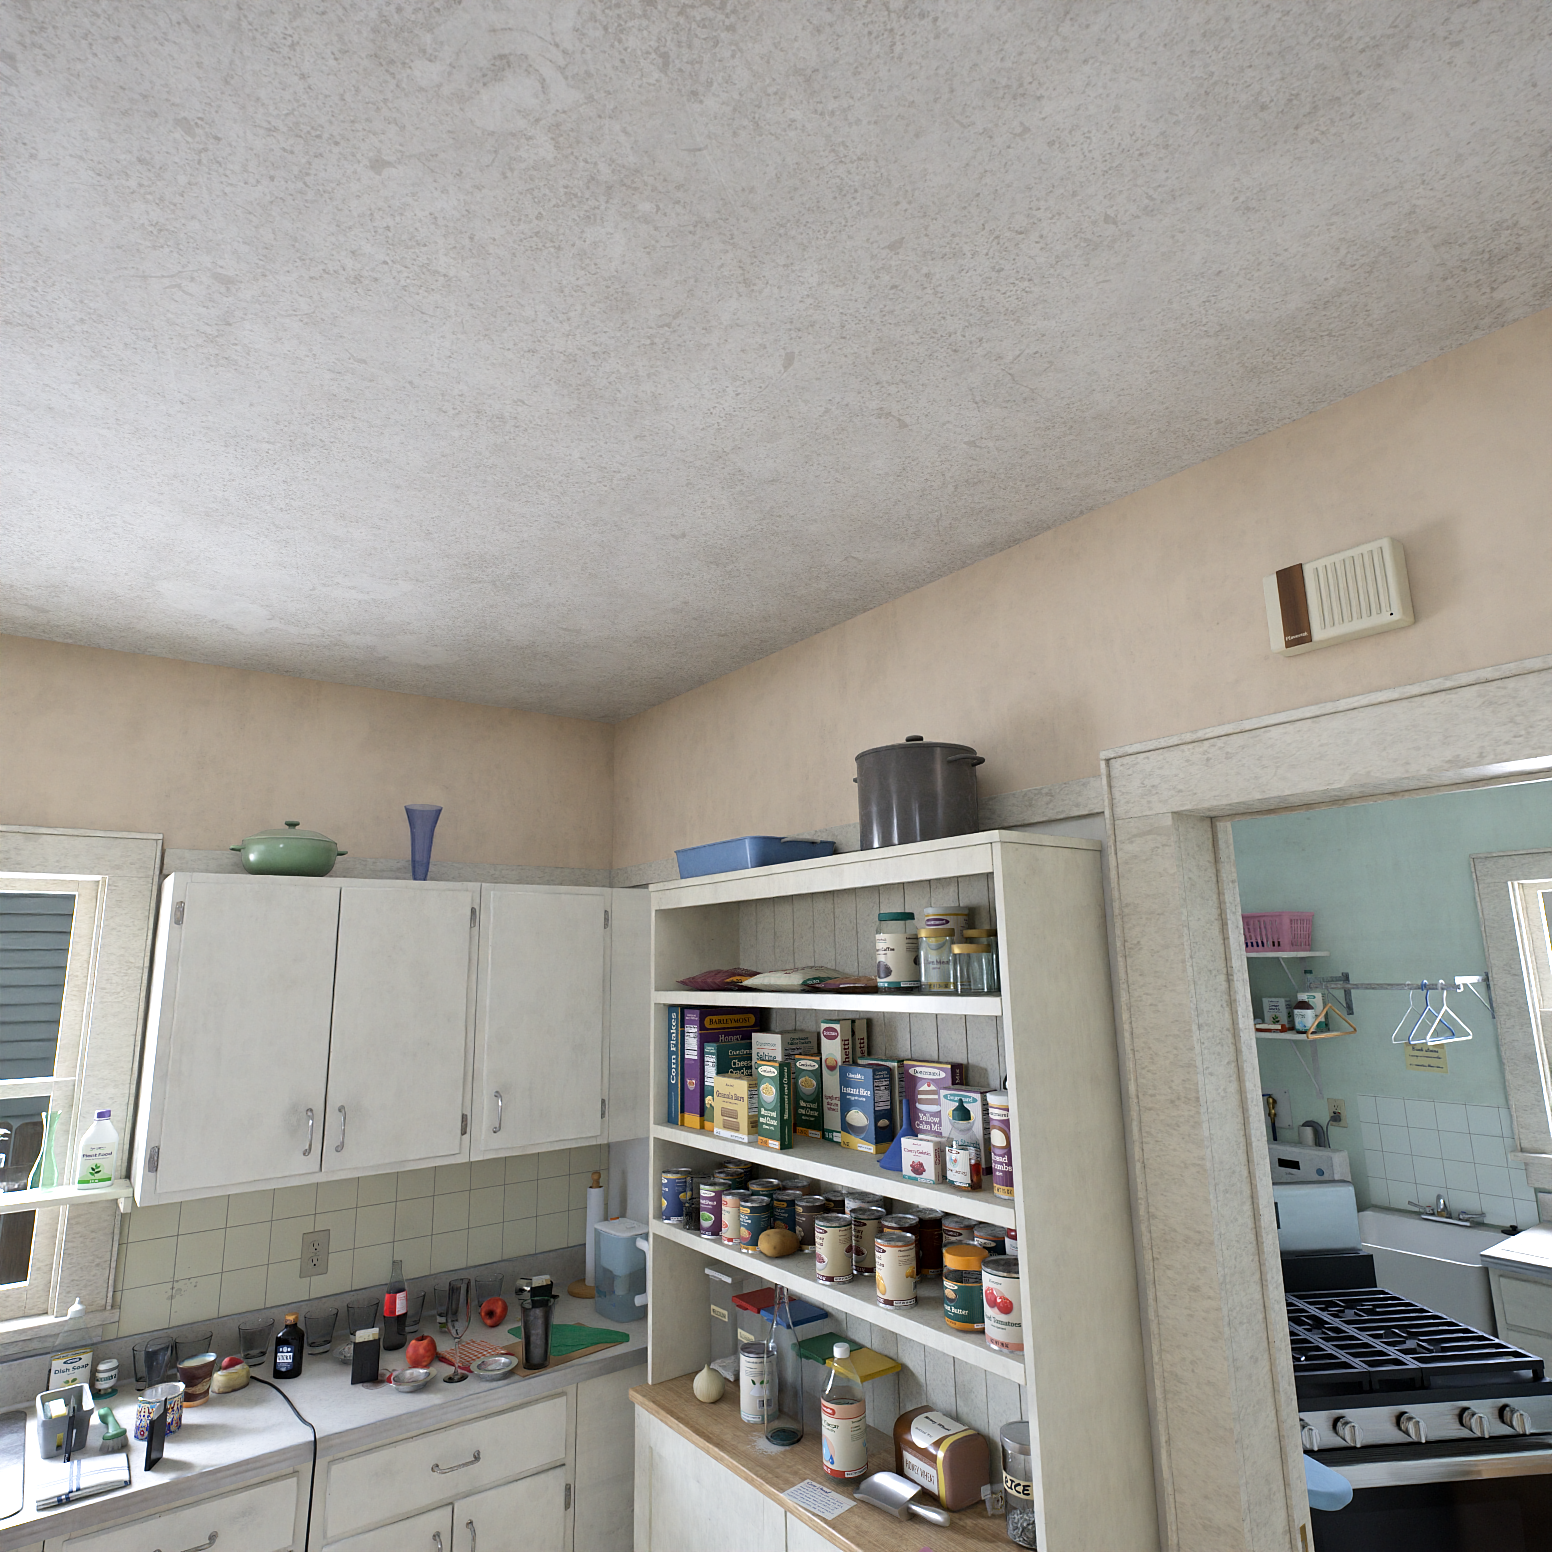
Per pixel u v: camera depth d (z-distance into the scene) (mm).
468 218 1140
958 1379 1937
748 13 902
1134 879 1729
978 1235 1828
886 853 1860
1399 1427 2191
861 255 1211
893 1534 1712
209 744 2713
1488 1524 2166
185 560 2061
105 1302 2360
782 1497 1844
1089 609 1891
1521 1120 3627
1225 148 1062
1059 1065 1639
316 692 2906
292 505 1828
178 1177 2239
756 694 2787
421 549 2027
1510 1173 3649
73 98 978
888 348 1394
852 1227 1978
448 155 1052
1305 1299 2731
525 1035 2782
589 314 1310
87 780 2530
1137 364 1443
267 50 930
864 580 2233
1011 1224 1544
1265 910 4485
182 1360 2261
